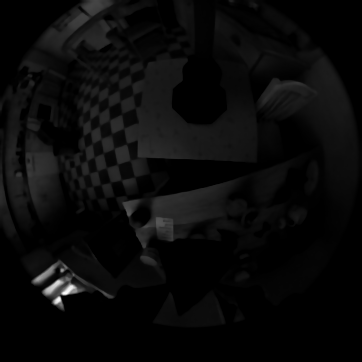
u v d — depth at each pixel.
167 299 0.342
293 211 0.290
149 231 0.437
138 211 0.395
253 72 0.368
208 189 0.387
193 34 0.664
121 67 1.172
